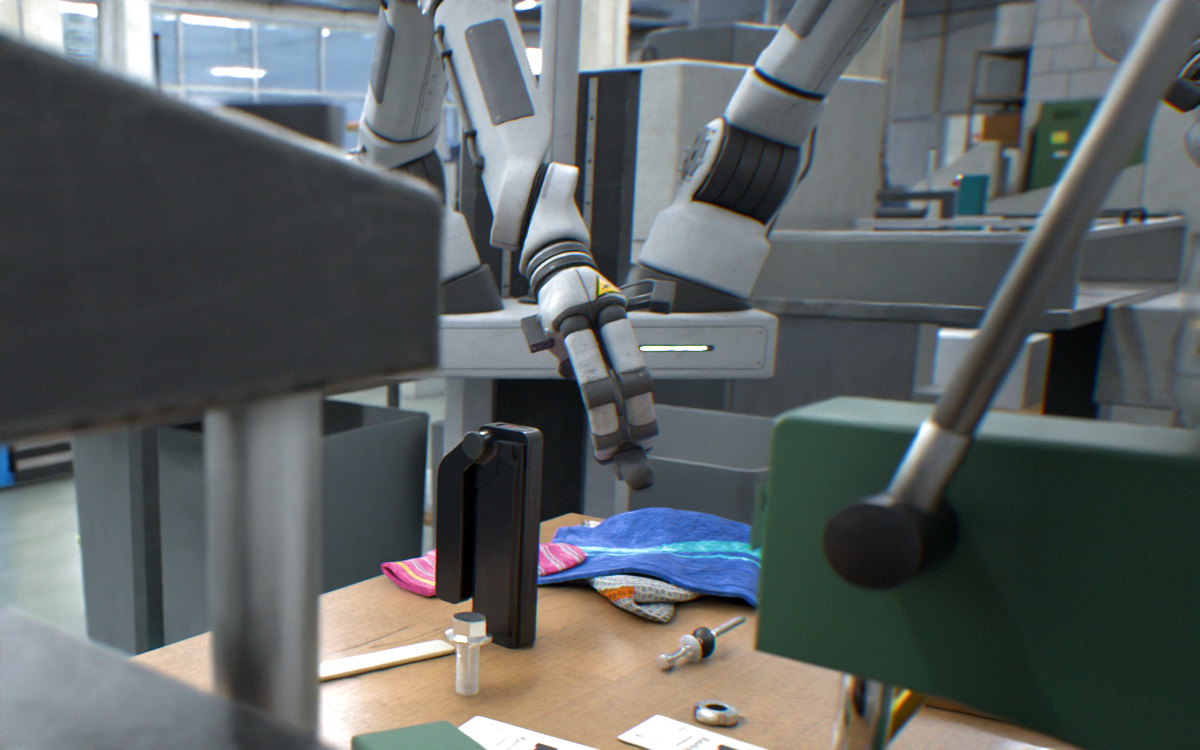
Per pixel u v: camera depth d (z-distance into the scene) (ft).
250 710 1.115
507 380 6.176
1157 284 10.706
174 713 1.113
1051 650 1.496
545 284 3.574
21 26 22.239
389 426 8.445
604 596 3.400
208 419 1.229
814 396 11.478
